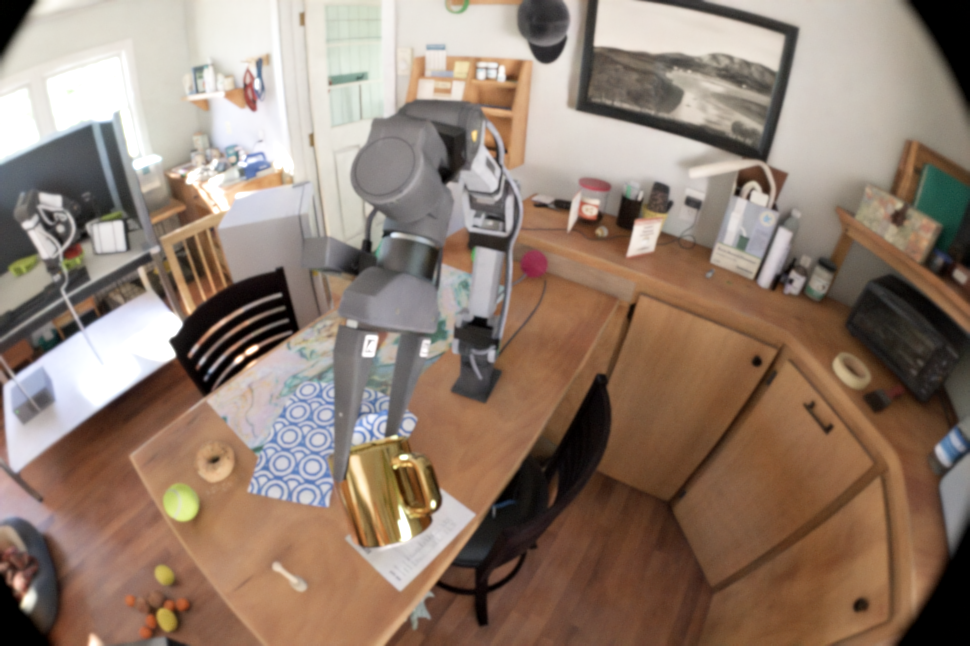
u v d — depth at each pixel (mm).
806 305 954
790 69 746
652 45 937
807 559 661
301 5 1731
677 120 1023
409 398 399
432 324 390
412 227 331
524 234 1184
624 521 1442
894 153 679
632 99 1066
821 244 958
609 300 1115
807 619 519
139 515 1248
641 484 1433
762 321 879
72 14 1350
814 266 1003
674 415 1186
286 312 1171
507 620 1132
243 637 967
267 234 1688
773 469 882
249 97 2113
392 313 312
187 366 881
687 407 1142
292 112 2052
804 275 1038
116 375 1605
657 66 965
